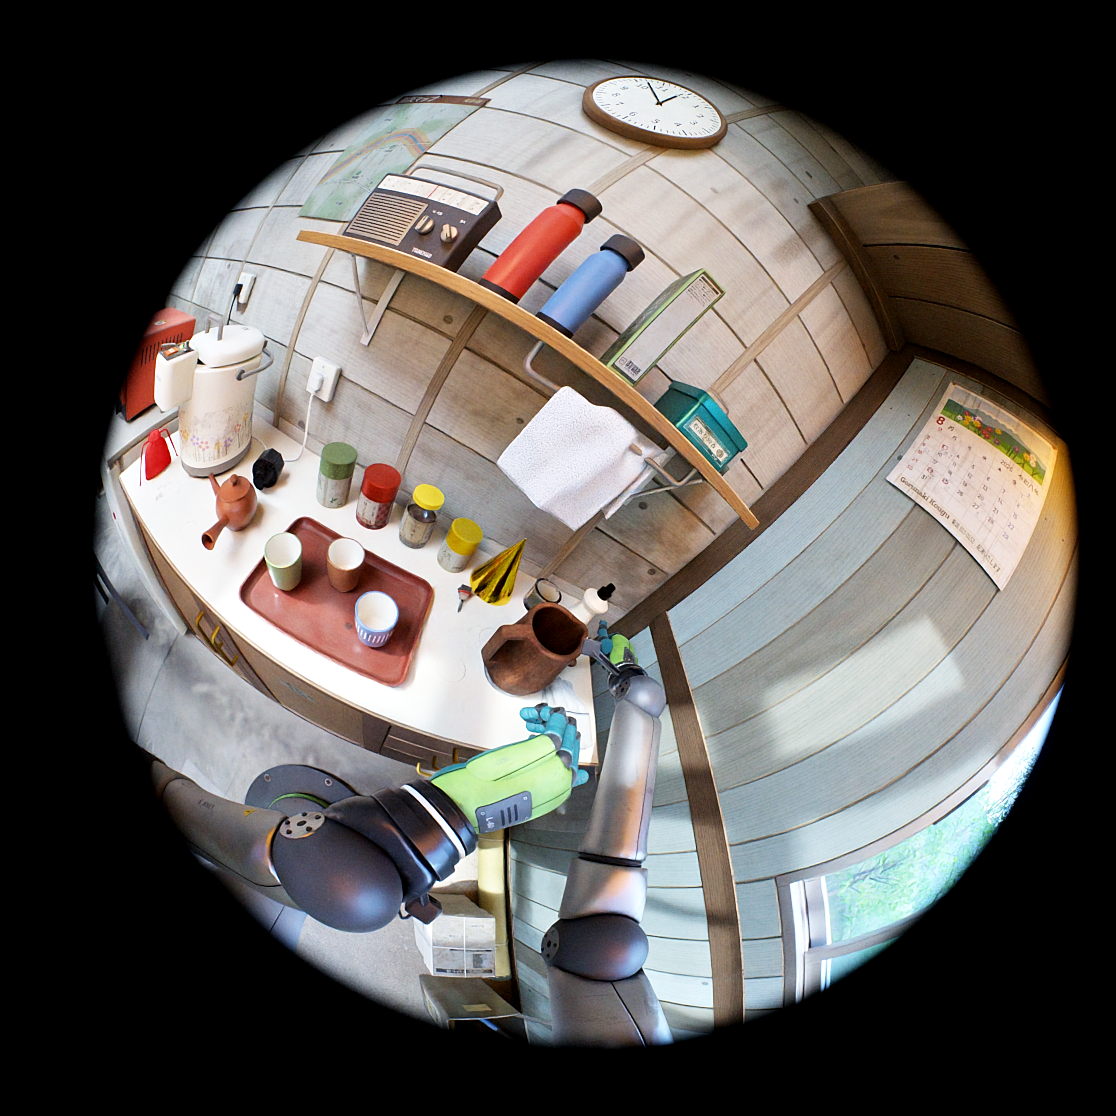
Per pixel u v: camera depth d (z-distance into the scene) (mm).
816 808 218
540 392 487
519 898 461
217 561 184
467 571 614
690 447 348
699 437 379
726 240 265
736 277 319
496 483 589
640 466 391
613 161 154
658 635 727
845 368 404
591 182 195
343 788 480
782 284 308
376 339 351
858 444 420
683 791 428
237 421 209
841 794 200
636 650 771
